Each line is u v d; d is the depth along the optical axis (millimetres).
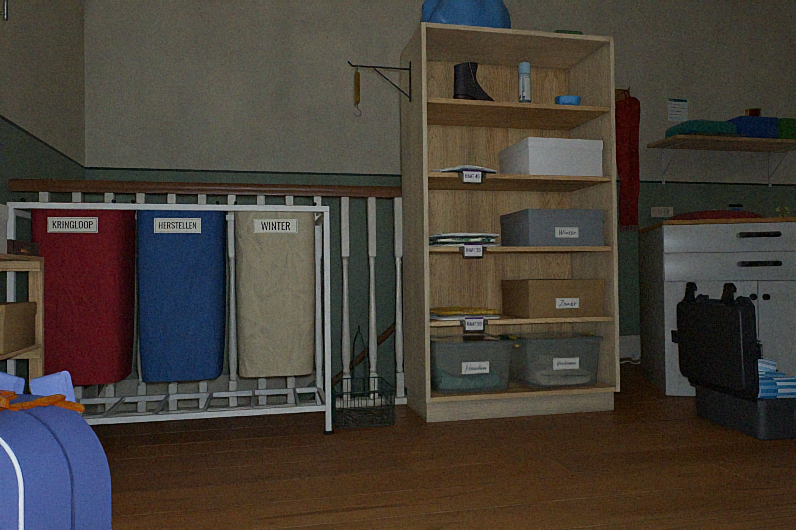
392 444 2009
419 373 2362
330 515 1420
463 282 2677
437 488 1591
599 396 2458
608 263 2488
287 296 2156
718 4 4216
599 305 2461
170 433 2185
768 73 4295
